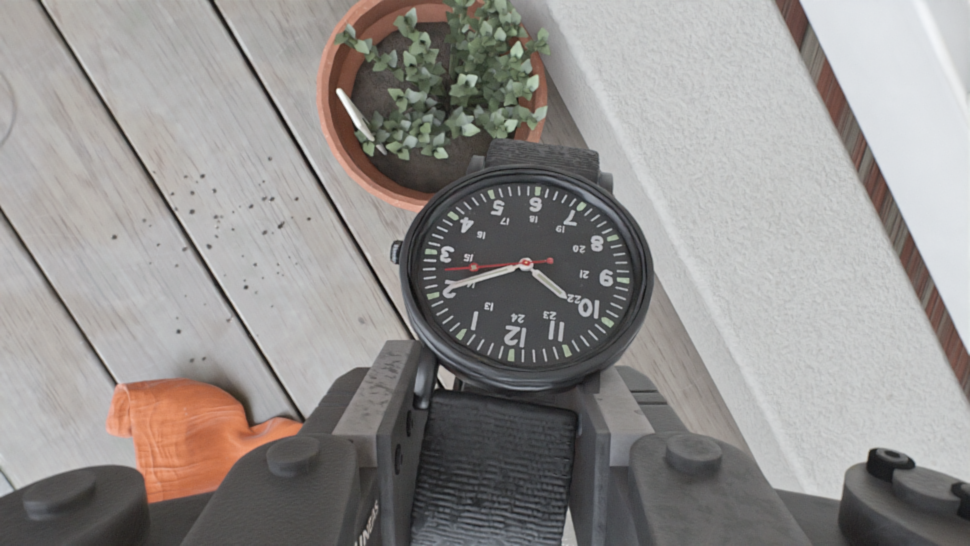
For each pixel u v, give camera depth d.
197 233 0.385
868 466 0.050
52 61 0.370
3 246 0.379
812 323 0.279
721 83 0.266
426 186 0.306
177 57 0.374
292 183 0.385
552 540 0.069
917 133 0.230
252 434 0.390
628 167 0.278
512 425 0.070
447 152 0.299
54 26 0.372
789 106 0.269
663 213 0.272
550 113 0.389
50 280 0.384
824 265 0.277
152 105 0.376
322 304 0.393
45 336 0.386
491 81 0.271
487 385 0.073
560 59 0.286
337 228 0.389
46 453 0.393
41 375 0.388
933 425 0.287
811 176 0.272
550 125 0.390
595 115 0.282
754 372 0.280
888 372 0.283
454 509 0.070
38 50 0.369
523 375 0.069
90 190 0.379
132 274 0.385
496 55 0.258
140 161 0.384
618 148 0.276
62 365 0.388
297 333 0.394
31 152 0.375
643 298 0.075
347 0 0.376
